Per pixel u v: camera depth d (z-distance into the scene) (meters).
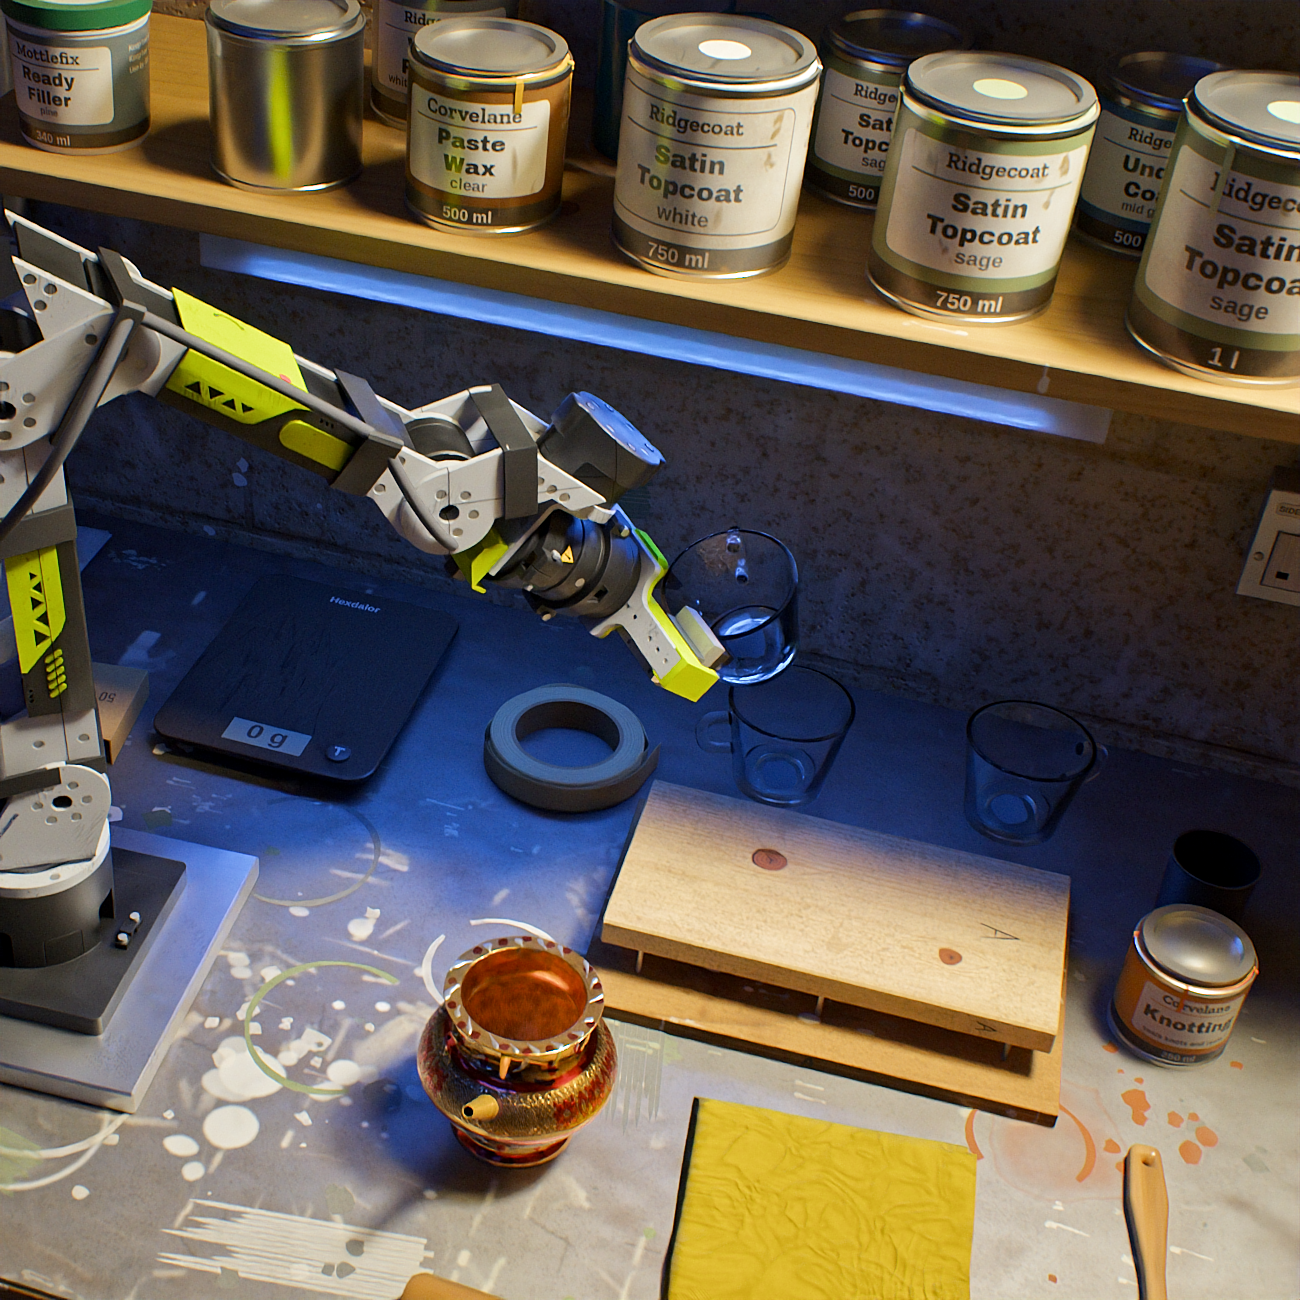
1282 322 0.976
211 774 1.375
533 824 1.351
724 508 1.449
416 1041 1.185
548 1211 1.090
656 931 1.198
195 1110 1.133
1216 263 0.971
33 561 1.015
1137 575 1.377
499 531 1.114
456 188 1.078
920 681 1.484
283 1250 1.058
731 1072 1.180
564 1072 1.072
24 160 1.142
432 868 1.310
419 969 1.233
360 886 1.292
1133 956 1.194
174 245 1.466
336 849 1.319
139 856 1.255
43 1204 1.075
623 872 1.239
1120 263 1.114
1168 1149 1.151
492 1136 1.066
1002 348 1.020
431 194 1.089
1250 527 1.330
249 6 1.107
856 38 1.126
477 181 1.073
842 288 1.067
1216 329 0.986
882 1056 1.181
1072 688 1.446
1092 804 1.404
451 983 1.081
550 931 1.268
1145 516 1.349
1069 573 1.392
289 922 1.261
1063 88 1.021
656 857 1.252
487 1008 1.156
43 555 1.014
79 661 1.062
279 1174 1.100
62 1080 1.125
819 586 1.463
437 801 1.365
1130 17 1.167
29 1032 1.150
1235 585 1.358
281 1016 1.195
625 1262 1.066
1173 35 1.165
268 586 1.534
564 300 1.074
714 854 1.258
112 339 0.937
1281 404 0.987
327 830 1.334
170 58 1.290
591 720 1.430
